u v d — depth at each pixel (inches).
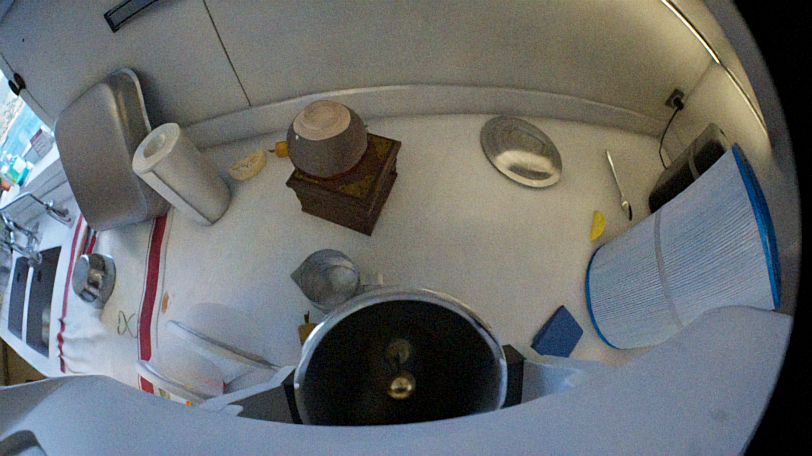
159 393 13.51
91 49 9.00
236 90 17.72
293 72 17.25
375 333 3.83
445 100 20.36
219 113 19.47
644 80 14.36
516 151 18.84
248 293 16.52
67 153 12.32
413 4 12.83
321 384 2.57
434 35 15.09
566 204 17.84
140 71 13.09
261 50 14.96
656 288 8.29
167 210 19.12
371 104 20.50
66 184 19.98
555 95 18.92
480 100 20.26
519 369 2.49
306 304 16.10
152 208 16.80
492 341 2.25
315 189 14.76
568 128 21.26
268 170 20.41
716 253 4.20
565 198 18.06
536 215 17.61
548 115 21.35
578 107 19.73
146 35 10.67
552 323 14.05
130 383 13.58
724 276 3.65
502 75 18.10
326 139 12.66
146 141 12.79
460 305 2.35
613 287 11.97
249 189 19.80
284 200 19.16
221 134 21.10
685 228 6.48
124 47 10.58
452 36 15.08
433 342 3.60
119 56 11.00
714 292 4.24
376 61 17.16
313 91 19.24
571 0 10.10
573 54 14.68
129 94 12.53
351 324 2.62
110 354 14.48
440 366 3.36
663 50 9.78
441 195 18.62
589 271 15.10
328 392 2.64
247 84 17.44
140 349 14.88
